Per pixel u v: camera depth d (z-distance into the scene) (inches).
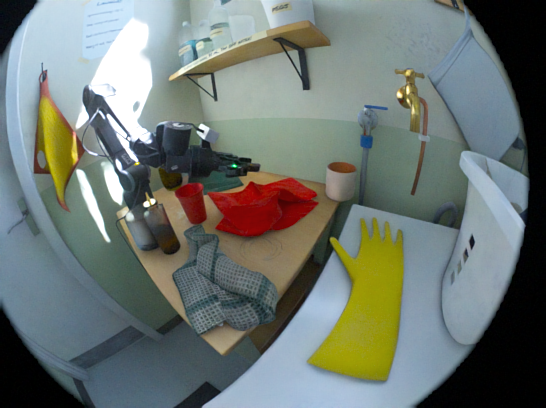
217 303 8.19
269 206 13.92
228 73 21.84
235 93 22.73
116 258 20.23
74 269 13.68
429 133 9.72
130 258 22.26
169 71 21.80
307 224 14.02
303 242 12.29
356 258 9.40
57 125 10.84
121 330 21.02
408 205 13.56
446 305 3.15
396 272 7.13
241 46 12.76
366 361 3.29
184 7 18.51
